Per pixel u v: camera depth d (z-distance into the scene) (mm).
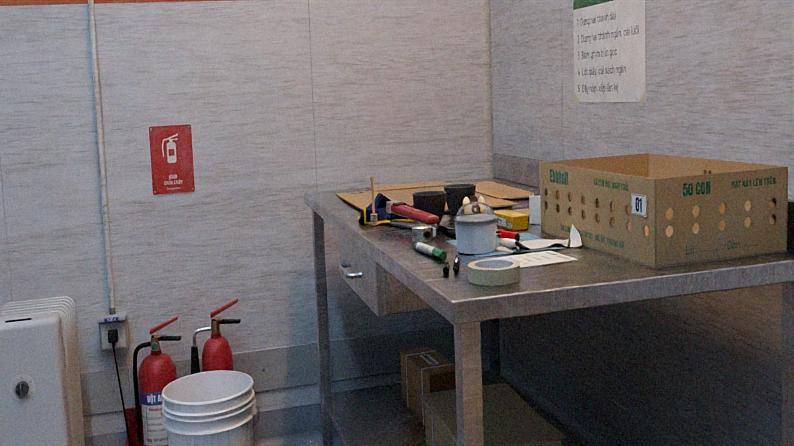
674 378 2175
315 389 3264
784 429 1591
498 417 2281
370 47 3203
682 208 1504
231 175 3110
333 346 3260
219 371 2876
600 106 2475
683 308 2116
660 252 1498
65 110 2943
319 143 3184
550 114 2815
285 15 3110
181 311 3106
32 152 2927
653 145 2207
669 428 2212
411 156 3282
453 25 3280
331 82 3176
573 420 2781
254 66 3097
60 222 2971
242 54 3082
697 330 2062
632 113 2300
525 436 2148
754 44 1796
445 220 2176
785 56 1706
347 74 3189
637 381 2359
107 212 2981
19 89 2899
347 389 3297
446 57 3284
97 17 2943
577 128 2628
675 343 2160
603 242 1666
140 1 2974
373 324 3301
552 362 2902
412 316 3340
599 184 1667
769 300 1797
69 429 2591
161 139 3032
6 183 2914
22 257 2948
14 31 2879
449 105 3304
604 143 2464
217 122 3080
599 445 2609
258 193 3141
